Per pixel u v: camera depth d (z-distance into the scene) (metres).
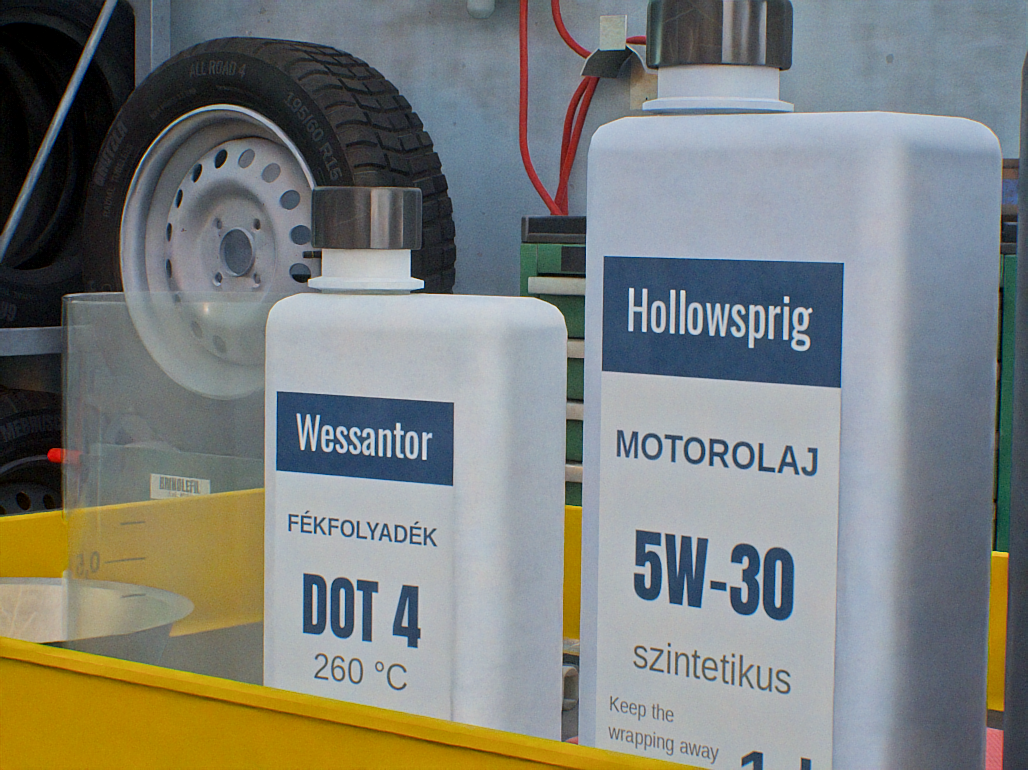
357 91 3.273
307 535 0.692
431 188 3.269
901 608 0.580
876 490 0.575
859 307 0.573
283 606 0.698
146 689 0.677
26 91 3.942
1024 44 2.998
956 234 0.589
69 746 0.699
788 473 0.588
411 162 3.254
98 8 3.739
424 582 0.670
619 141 0.622
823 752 0.585
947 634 0.596
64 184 3.987
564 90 3.454
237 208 3.389
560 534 0.694
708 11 0.615
